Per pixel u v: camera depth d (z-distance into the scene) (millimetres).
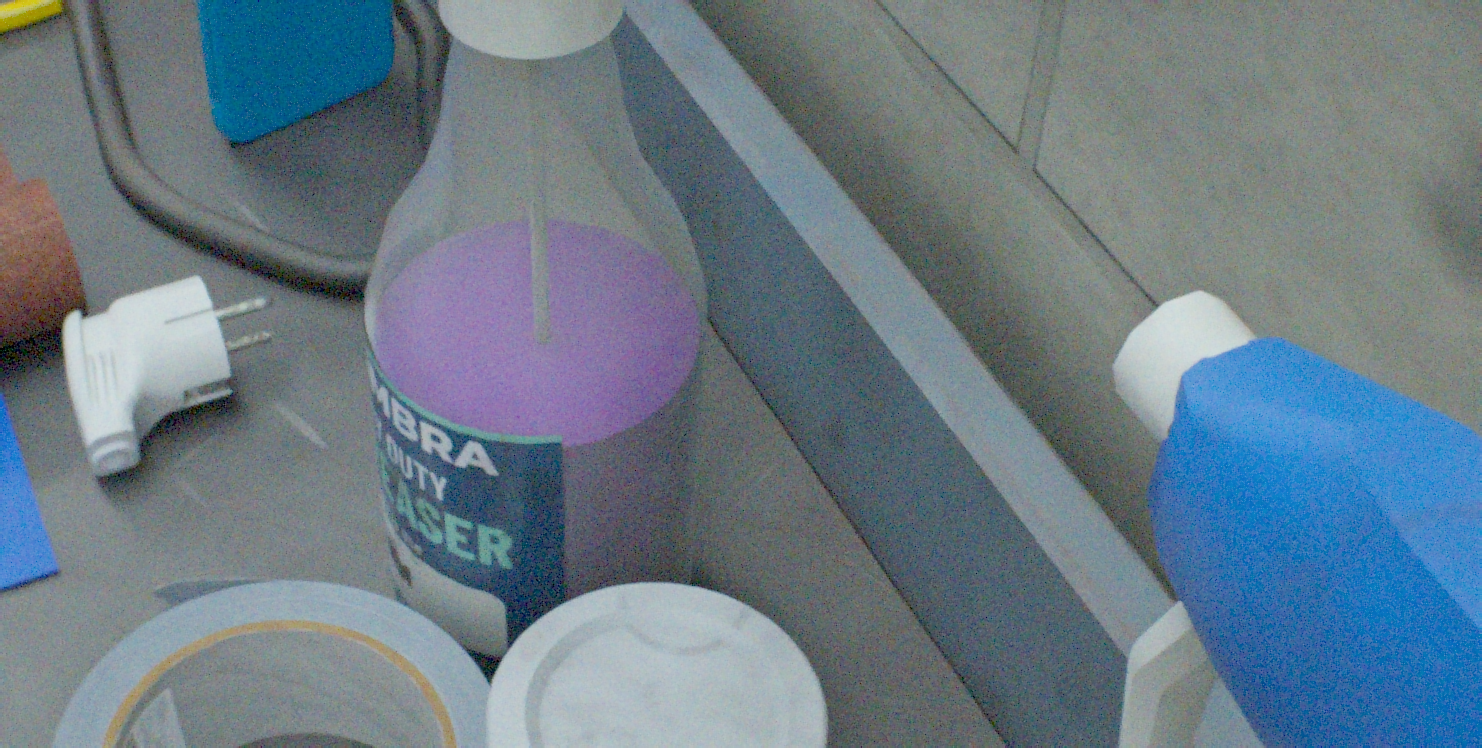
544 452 448
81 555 551
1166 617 264
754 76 644
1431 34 360
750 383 615
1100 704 471
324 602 490
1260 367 237
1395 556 208
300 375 606
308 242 648
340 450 586
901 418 525
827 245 542
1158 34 440
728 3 645
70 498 565
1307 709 225
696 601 429
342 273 624
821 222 548
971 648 527
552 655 417
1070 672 480
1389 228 388
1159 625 266
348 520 567
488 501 461
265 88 671
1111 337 496
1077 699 481
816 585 561
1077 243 498
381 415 469
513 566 476
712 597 430
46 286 582
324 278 624
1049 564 474
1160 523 249
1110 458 514
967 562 514
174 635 480
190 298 576
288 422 592
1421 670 205
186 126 687
